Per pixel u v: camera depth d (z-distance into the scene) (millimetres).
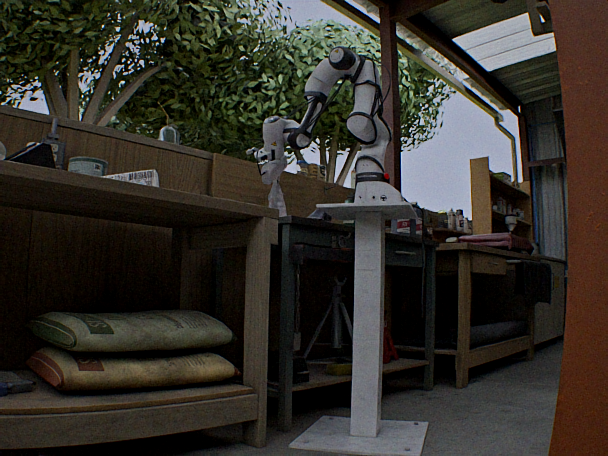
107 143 1994
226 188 2394
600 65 120
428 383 2687
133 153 2084
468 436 1751
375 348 1802
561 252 5656
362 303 1840
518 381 2832
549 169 5873
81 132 1907
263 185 2571
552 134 5874
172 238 2154
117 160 2026
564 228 5641
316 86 2095
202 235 2061
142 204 1543
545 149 5931
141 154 2113
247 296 1761
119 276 1996
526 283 3228
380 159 1913
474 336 2892
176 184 2238
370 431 1762
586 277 119
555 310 4533
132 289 2035
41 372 1377
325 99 2100
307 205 2802
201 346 1712
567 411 117
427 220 3781
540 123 6003
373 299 1830
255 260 1752
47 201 1507
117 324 1475
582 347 117
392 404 2368
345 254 2106
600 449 107
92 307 1894
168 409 1408
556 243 5714
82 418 1205
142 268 2079
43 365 1393
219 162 2374
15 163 1135
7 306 1630
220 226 1980
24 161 1275
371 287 1838
